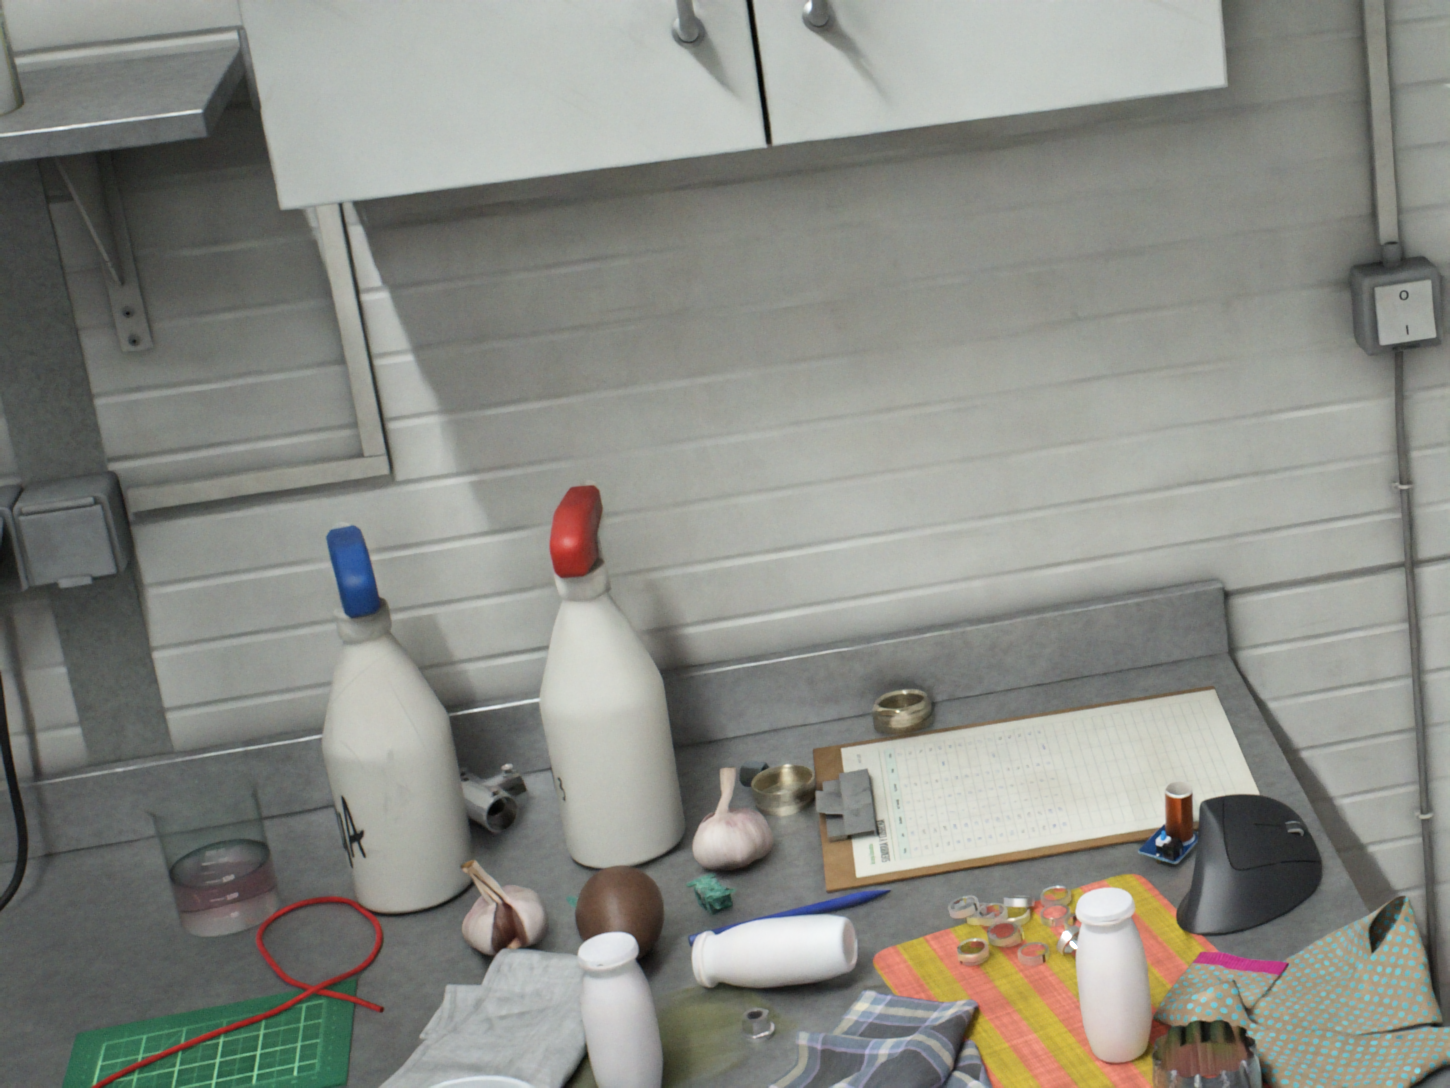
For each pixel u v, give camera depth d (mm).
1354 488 2281
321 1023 1835
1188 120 2151
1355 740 2355
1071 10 1825
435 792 1952
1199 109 2150
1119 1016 1702
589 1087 1741
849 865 1982
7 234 1969
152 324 2015
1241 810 1889
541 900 1913
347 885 2017
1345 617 2316
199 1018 1853
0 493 2009
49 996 1899
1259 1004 1763
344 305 2030
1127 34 1839
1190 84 1860
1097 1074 1711
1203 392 2223
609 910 1853
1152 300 2189
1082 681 2248
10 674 2069
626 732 1973
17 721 2080
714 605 2182
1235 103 2155
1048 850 1980
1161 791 2050
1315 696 2333
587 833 1995
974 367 2171
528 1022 1804
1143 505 2241
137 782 2096
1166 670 2256
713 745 2189
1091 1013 1706
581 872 2008
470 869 1887
